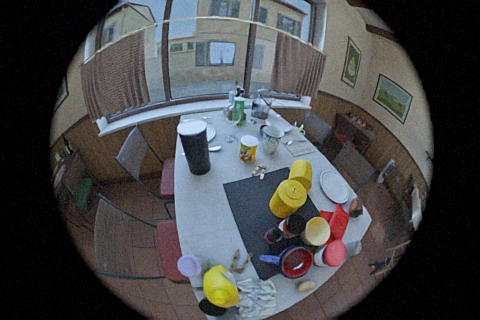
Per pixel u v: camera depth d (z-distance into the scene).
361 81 1.320
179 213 0.335
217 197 0.404
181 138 0.354
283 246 0.277
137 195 0.986
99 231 0.132
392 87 0.710
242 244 0.286
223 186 0.437
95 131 0.535
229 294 0.088
